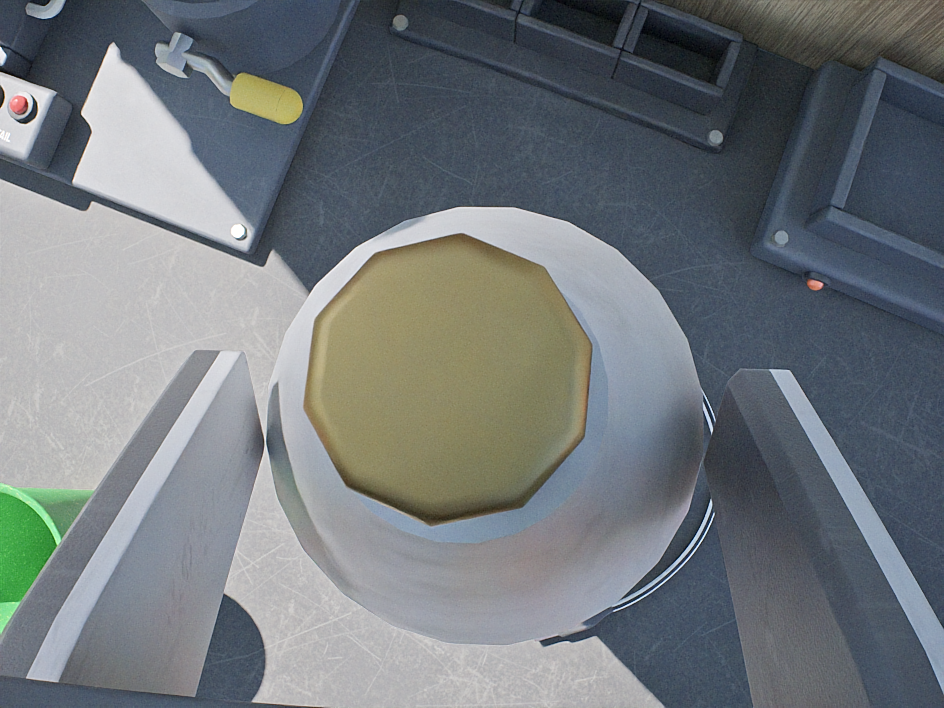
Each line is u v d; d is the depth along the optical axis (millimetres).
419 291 53
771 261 411
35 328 438
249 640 427
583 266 102
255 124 424
